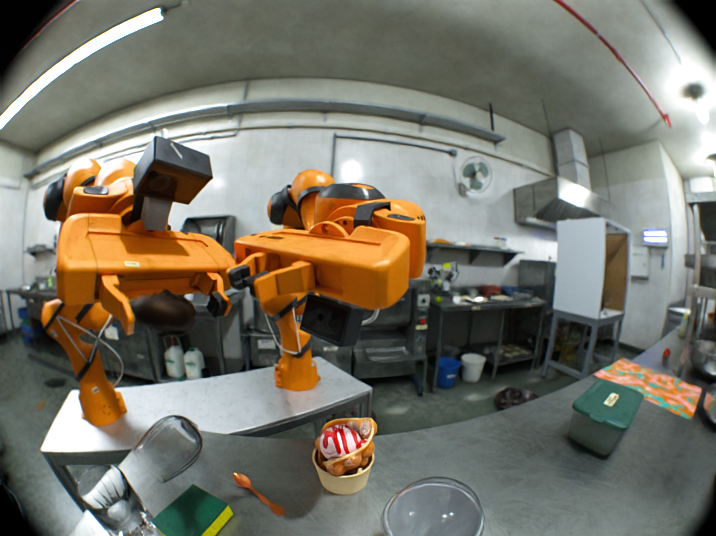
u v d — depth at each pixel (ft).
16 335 3.806
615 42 2.247
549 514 0.611
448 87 7.770
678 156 4.897
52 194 0.723
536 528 0.561
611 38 2.212
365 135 8.172
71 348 1.094
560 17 2.604
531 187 8.351
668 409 0.856
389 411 6.248
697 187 5.127
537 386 6.836
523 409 1.608
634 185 7.382
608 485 0.597
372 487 1.008
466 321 9.616
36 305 3.871
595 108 5.826
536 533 0.533
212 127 7.085
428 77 7.311
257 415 2.187
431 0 3.547
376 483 1.038
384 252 0.621
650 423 0.854
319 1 3.723
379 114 8.161
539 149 9.619
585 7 1.778
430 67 6.679
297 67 6.782
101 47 2.139
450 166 8.851
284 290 0.616
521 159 9.445
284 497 0.882
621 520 0.339
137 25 2.195
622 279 6.102
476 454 1.204
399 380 8.125
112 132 5.456
